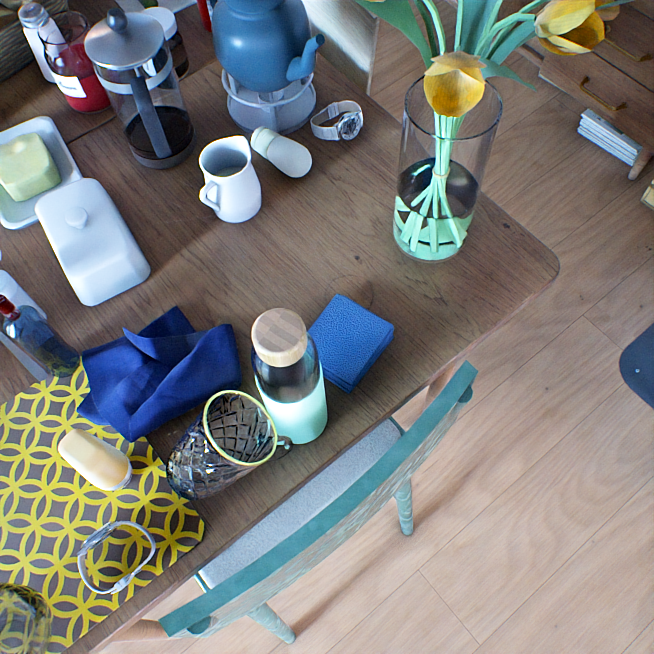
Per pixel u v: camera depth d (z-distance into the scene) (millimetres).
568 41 459
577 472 1420
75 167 874
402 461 585
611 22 1487
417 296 778
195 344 751
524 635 1277
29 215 848
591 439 1452
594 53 1578
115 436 707
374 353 729
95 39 737
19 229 847
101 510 671
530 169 1812
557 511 1383
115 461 621
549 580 1321
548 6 469
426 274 792
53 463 696
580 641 1268
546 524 1372
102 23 750
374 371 735
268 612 1019
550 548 1349
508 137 1869
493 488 1411
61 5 959
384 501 690
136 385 711
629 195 1758
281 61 793
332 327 740
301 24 785
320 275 797
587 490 1401
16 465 697
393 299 777
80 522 666
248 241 824
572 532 1362
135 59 725
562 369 1532
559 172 1803
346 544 1369
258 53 777
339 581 1335
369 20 903
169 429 713
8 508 676
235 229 834
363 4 531
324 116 905
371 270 797
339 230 827
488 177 1805
